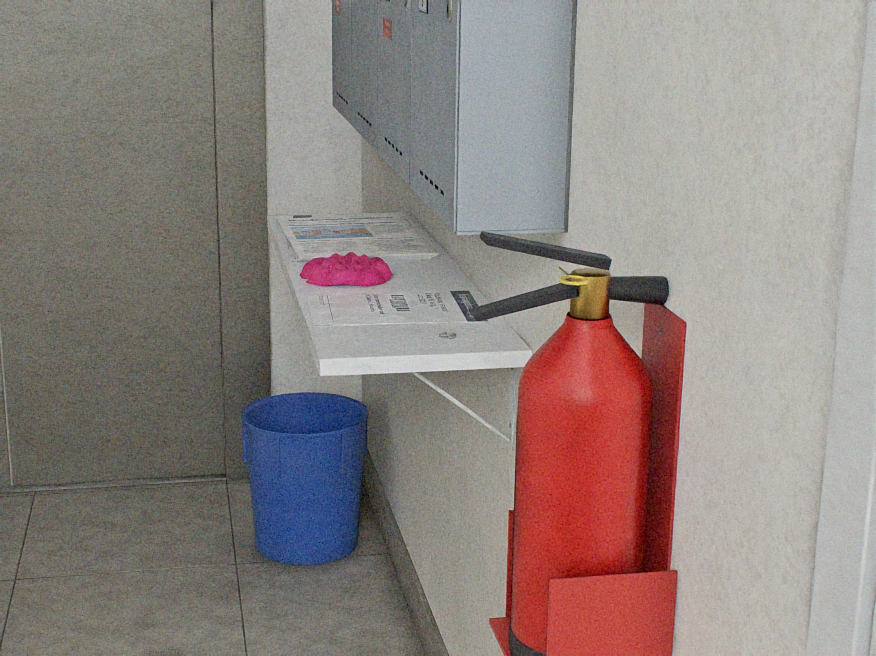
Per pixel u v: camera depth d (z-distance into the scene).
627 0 1.186
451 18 1.336
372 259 1.878
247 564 2.598
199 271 2.879
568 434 1.079
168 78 2.761
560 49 1.339
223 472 3.009
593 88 1.291
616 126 1.228
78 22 2.700
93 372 2.895
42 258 2.811
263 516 2.596
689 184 1.060
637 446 1.096
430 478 2.226
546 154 1.365
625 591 1.101
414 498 2.388
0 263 2.797
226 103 2.778
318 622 2.384
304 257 1.932
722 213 0.999
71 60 2.717
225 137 2.796
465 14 1.313
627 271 1.214
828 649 0.828
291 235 2.070
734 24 0.964
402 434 2.492
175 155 2.805
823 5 0.833
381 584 2.526
